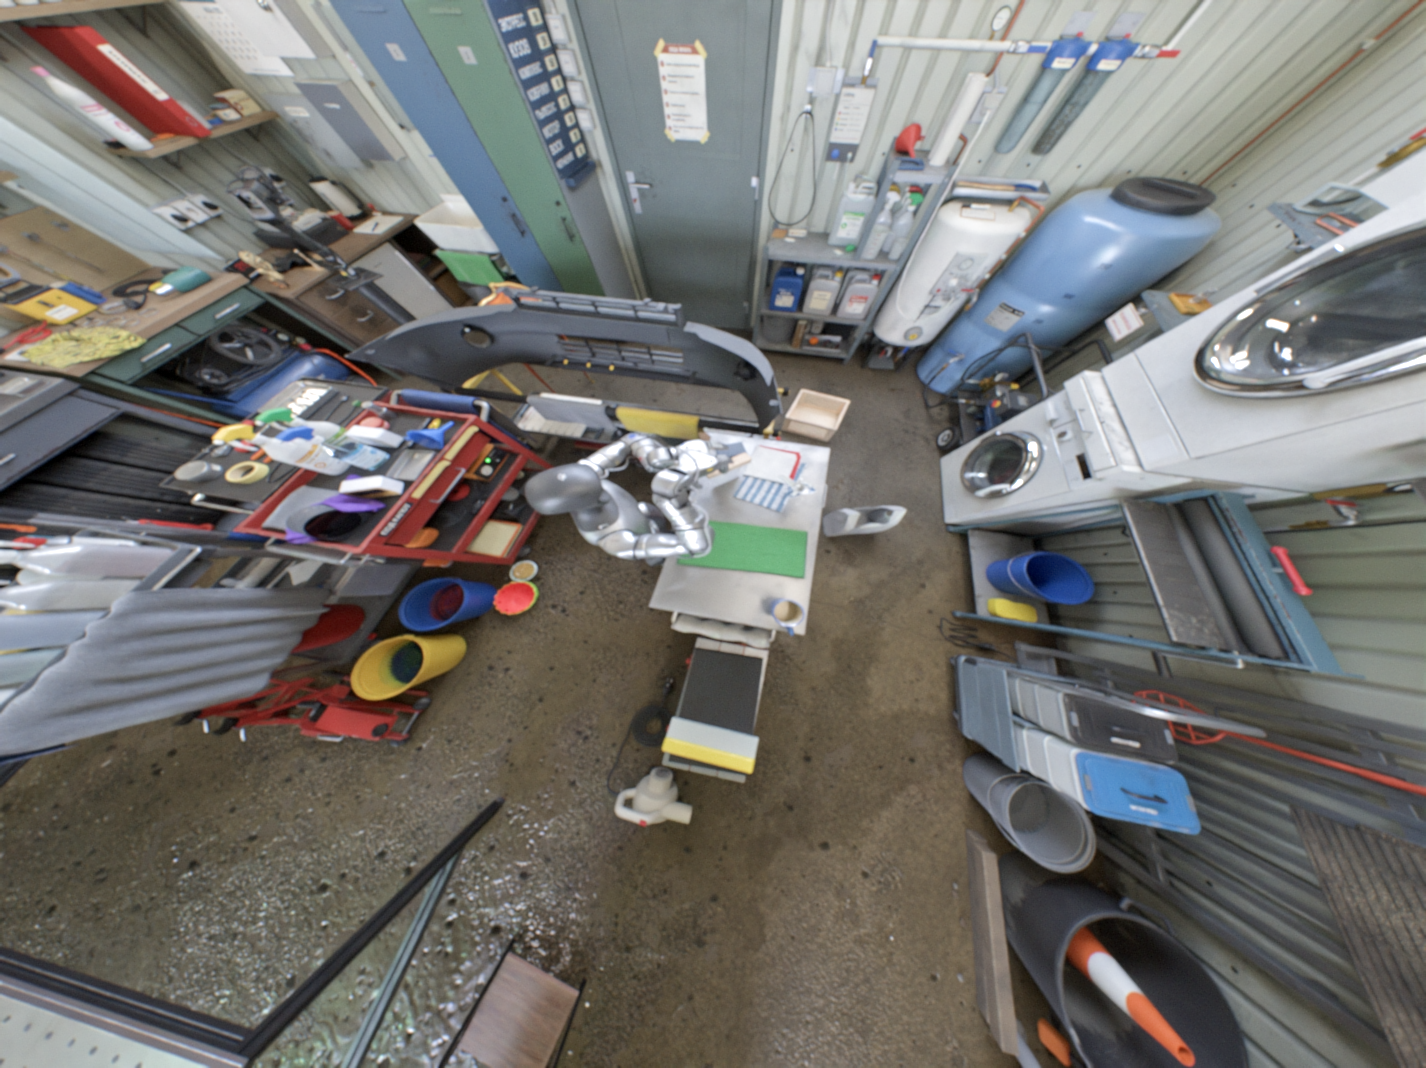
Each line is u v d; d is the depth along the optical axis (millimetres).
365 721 1284
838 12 1153
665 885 1149
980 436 1766
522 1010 989
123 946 1079
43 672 732
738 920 1109
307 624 1132
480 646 1522
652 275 2324
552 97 1376
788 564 900
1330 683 850
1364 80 1059
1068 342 1922
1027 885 1064
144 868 1166
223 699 981
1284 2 1004
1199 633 848
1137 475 989
